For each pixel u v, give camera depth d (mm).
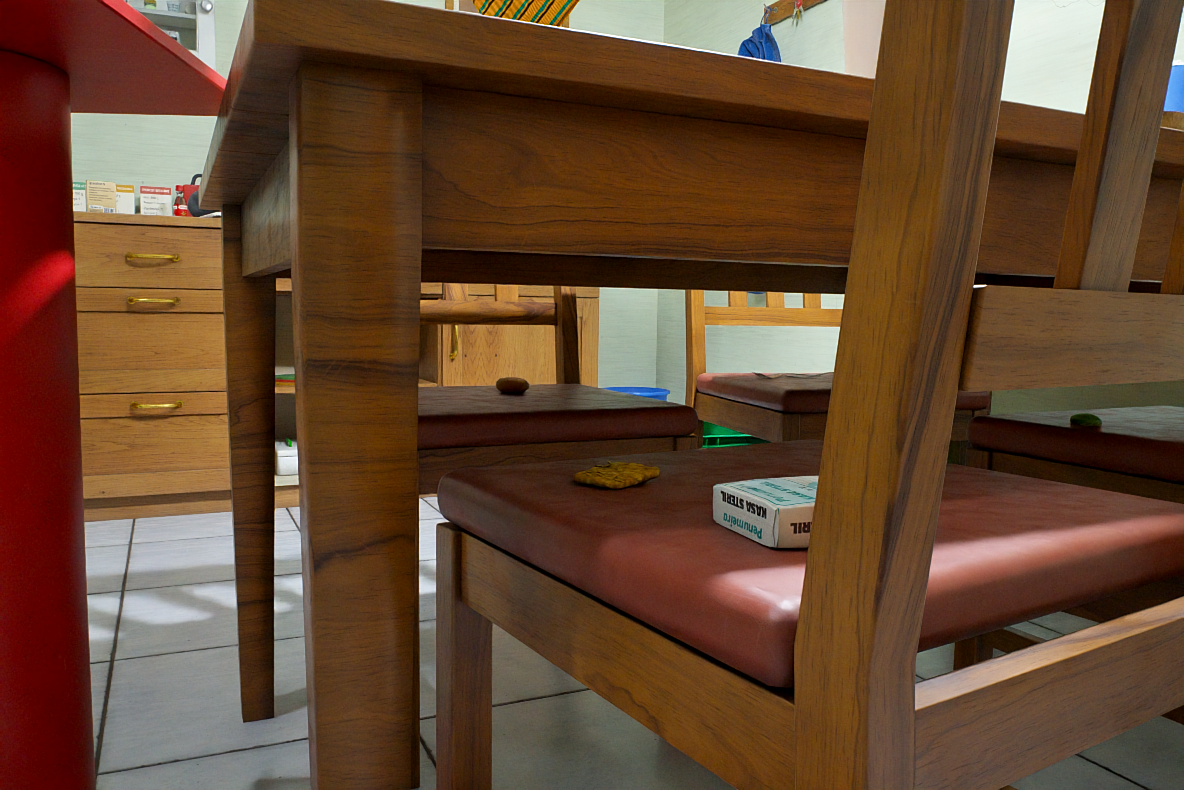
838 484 354
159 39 604
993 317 337
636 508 580
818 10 2627
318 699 524
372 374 516
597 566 507
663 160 605
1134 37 353
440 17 486
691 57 552
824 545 361
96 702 1322
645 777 1141
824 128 641
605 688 518
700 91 557
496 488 642
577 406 1184
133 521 2435
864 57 732
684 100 564
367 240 507
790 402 1509
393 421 524
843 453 351
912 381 324
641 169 599
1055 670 442
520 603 605
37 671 665
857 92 608
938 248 318
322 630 520
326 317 502
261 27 448
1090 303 370
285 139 718
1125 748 1231
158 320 2409
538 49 511
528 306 1564
